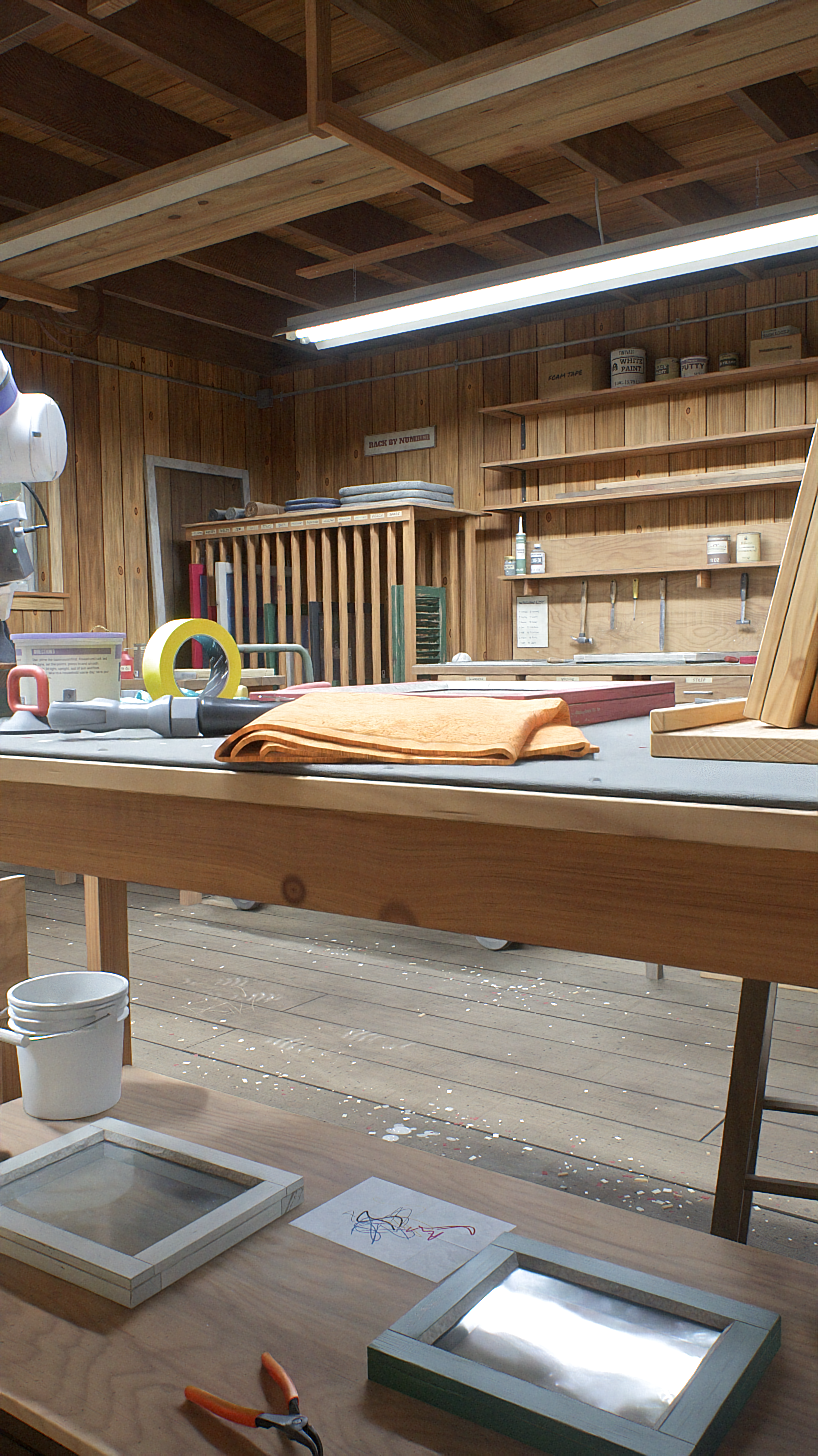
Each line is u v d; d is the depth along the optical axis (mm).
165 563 6659
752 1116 1538
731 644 5556
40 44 3708
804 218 3911
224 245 5236
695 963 713
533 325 6175
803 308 5363
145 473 6580
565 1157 2214
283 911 4315
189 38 3420
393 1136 2321
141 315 6434
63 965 3617
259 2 3486
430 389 6578
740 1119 1543
